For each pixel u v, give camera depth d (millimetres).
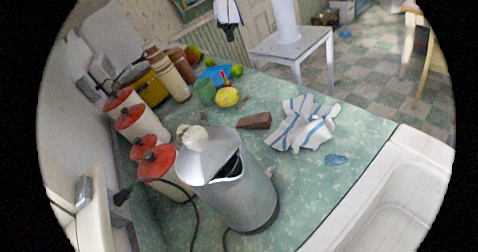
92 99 670
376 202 401
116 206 306
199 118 707
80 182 280
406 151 368
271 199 344
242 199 274
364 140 426
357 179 375
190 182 234
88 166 383
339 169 401
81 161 369
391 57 1906
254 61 1016
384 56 1955
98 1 507
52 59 511
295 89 637
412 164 356
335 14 2601
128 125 526
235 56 2254
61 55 628
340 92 1807
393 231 434
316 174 412
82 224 230
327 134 440
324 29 892
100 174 304
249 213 302
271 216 349
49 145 291
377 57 1982
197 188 243
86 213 242
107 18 1347
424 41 1644
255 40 2330
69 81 578
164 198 504
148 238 366
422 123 1286
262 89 700
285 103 599
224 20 715
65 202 231
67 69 621
